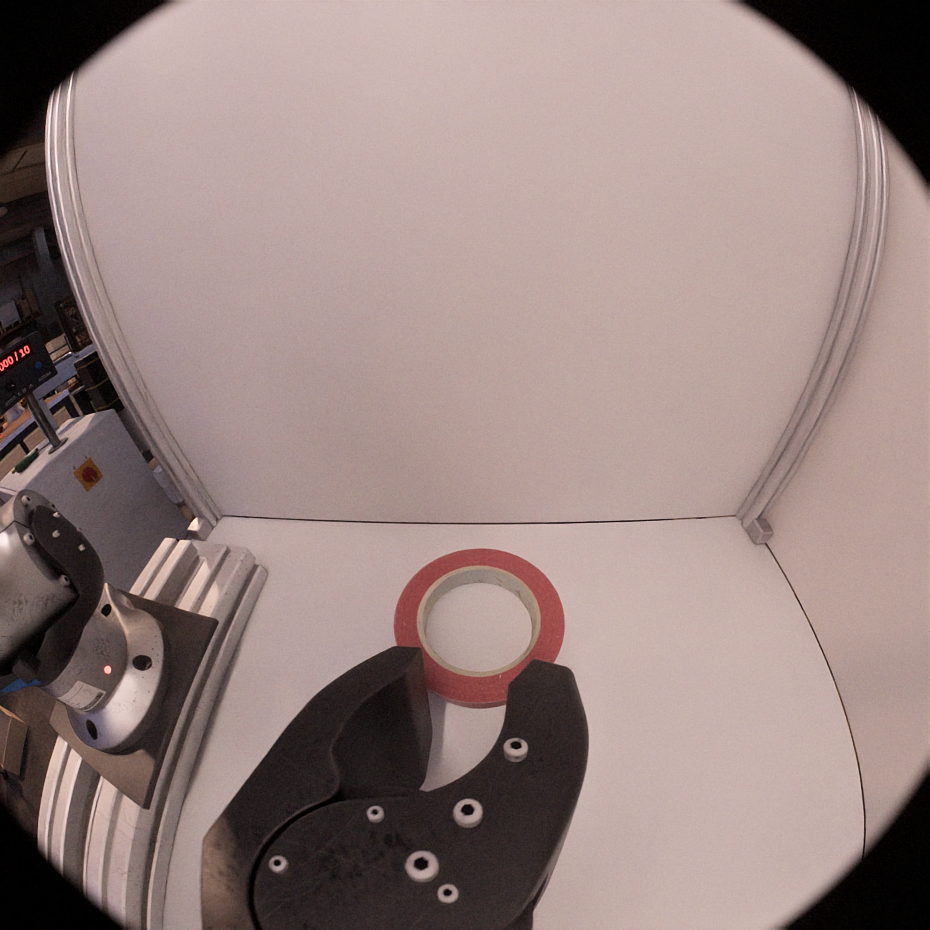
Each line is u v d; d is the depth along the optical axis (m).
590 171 0.116
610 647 0.194
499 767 0.060
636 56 0.066
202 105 0.082
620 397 0.201
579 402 0.207
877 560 0.112
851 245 0.091
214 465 0.268
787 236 0.109
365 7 0.056
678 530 0.263
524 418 0.218
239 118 0.094
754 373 0.173
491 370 0.197
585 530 0.275
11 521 0.065
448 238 0.147
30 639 0.070
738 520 0.262
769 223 0.108
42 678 0.070
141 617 0.158
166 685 0.135
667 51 0.058
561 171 0.118
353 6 0.055
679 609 0.206
